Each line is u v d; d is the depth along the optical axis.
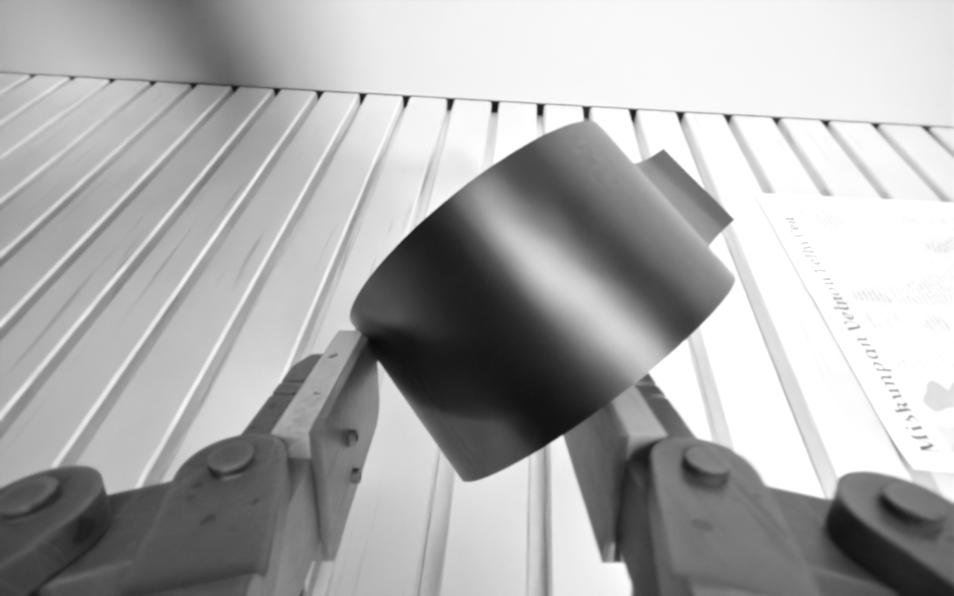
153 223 0.338
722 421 0.240
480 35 0.421
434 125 0.433
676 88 0.437
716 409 0.248
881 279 0.305
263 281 0.313
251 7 0.425
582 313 0.068
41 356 0.262
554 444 0.230
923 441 0.231
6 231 0.332
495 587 0.190
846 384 0.253
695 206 0.173
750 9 0.384
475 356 0.072
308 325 0.282
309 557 0.062
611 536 0.066
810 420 0.241
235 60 0.463
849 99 0.428
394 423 0.237
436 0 0.404
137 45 0.463
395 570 0.193
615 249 0.071
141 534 0.051
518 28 0.413
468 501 0.212
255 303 0.304
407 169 0.386
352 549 0.199
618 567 0.195
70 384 0.250
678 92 0.440
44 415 0.238
